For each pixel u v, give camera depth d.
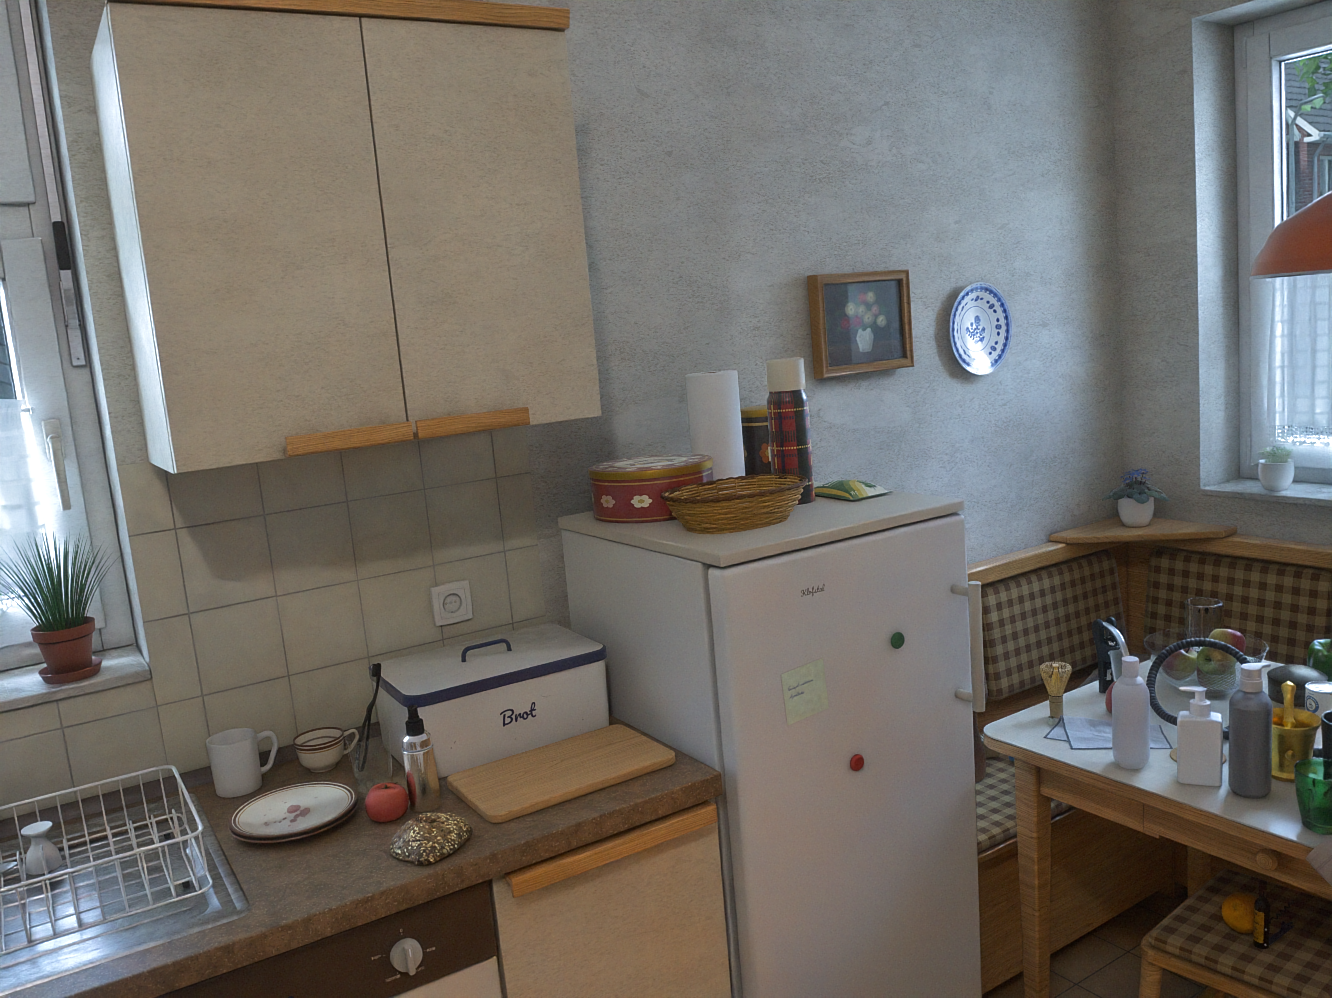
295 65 1.541
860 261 2.581
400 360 1.670
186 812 1.730
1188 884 2.495
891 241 2.629
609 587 1.996
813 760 1.798
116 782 1.798
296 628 1.940
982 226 2.796
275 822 1.633
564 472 2.205
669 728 1.887
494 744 1.836
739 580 1.681
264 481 1.887
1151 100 2.941
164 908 1.433
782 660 1.742
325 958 1.415
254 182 1.527
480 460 2.103
